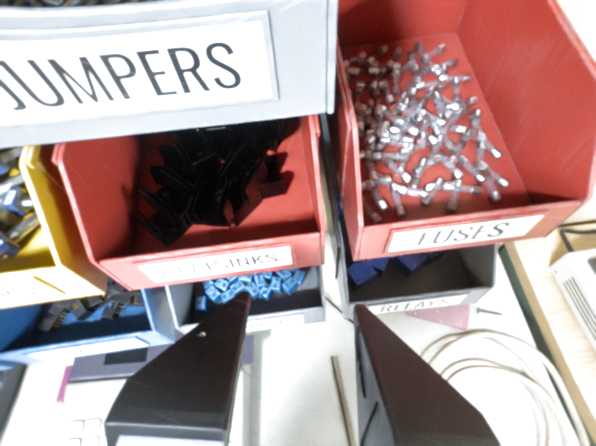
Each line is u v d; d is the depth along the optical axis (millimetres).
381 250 212
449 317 518
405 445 94
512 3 226
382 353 125
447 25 291
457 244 217
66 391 443
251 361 449
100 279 213
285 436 460
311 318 306
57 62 94
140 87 102
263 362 499
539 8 205
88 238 178
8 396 484
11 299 203
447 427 100
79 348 289
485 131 254
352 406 472
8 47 90
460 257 336
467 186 235
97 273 210
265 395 481
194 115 114
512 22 228
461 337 495
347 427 460
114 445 93
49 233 175
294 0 88
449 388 114
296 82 108
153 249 223
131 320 322
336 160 239
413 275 331
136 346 305
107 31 89
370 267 319
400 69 282
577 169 191
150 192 206
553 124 203
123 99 105
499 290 532
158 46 93
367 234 192
